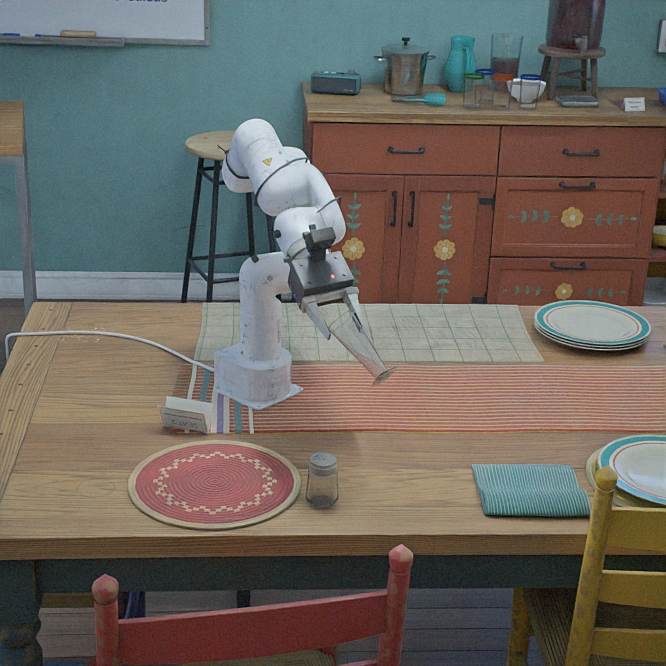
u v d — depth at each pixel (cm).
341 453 220.6
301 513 201.2
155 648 159.2
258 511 200.2
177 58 457.3
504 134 427.3
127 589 204.1
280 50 458.7
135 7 448.2
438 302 450.4
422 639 293.6
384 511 202.7
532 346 268.8
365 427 229.8
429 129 424.7
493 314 285.4
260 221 483.3
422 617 301.6
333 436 226.6
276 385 236.6
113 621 155.7
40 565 201.2
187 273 457.4
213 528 195.4
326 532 196.1
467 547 198.3
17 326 460.7
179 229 482.3
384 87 449.8
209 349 261.1
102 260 485.0
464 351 264.9
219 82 461.7
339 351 262.6
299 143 472.5
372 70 463.8
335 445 223.3
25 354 255.8
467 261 445.1
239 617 159.1
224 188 477.2
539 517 202.8
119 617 232.8
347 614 163.9
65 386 242.3
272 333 234.6
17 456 215.9
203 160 439.2
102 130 465.6
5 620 202.7
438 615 302.6
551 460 221.1
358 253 441.1
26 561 198.8
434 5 456.4
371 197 433.5
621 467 215.3
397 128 423.8
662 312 290.6
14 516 197.7
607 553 200.4
